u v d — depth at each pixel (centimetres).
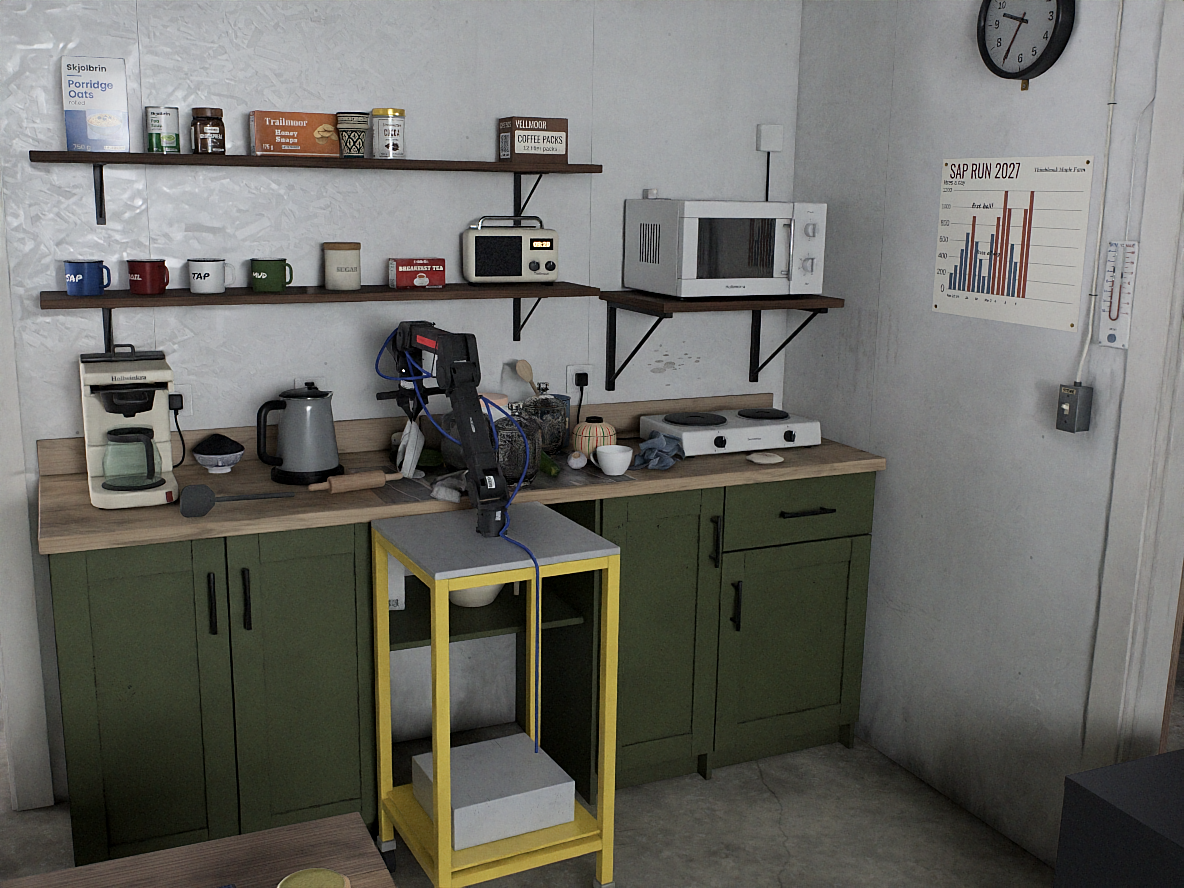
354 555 272.7
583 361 351.4
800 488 322.0
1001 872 287.1
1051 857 289.3
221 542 258.9
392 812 271.5
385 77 311.1
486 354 338.1
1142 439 255.0
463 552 243.5
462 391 260.1
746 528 317.1
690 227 313.6
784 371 381.6
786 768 338.3
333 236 313.5
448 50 316.6
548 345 345.6
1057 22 263.9
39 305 286.9
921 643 328.9
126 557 251.0
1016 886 281.2
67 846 291.0
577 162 338.3
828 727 343.1
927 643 326.6
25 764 305.2
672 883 280.6
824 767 339.2
